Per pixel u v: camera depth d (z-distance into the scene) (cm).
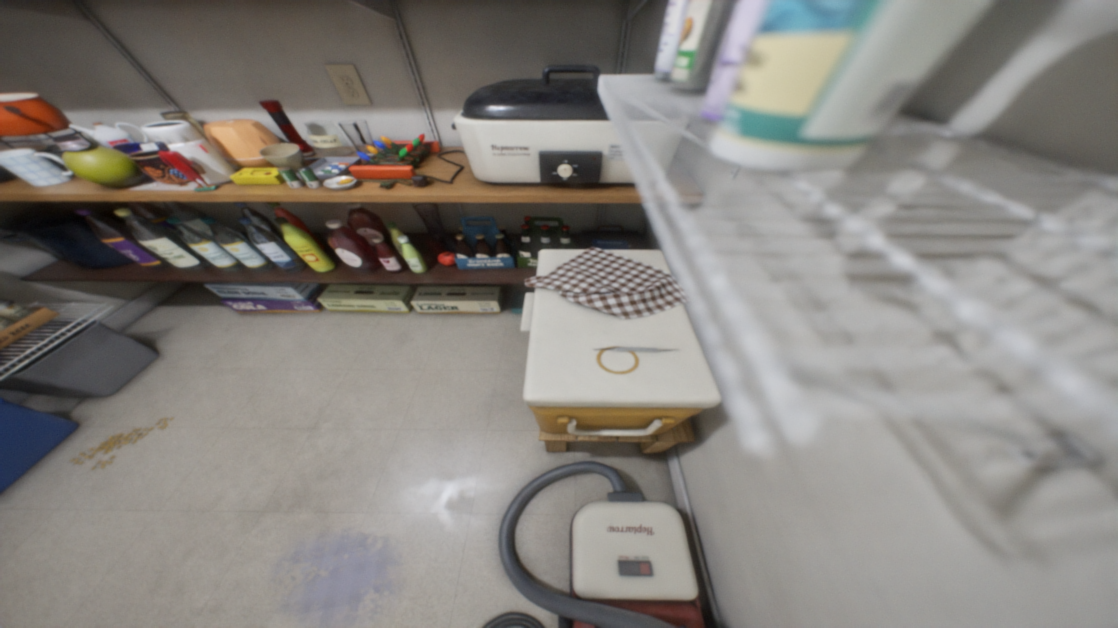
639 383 63.0
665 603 72.4
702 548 86.3
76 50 96.0
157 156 85.3
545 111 73.2
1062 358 10.2
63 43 94.6
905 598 35.5
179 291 179.6
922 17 14.9
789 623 53.4
